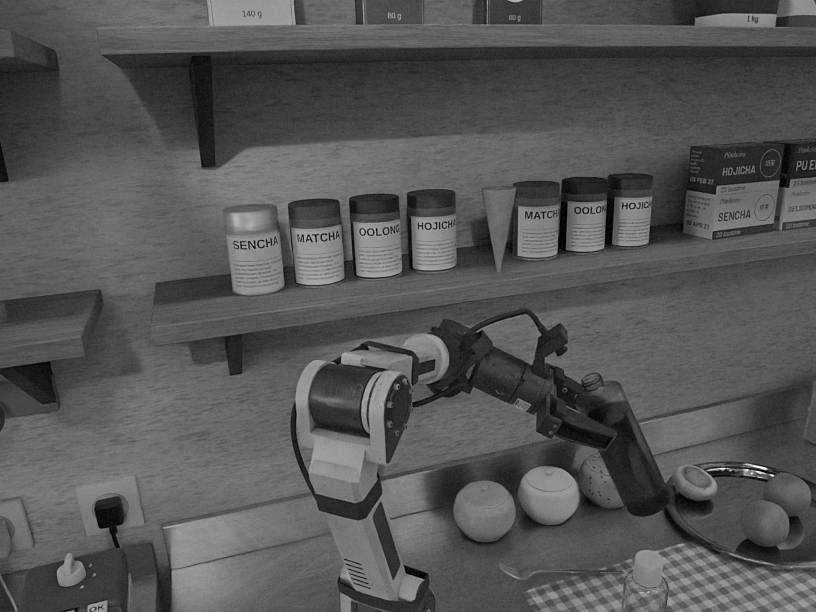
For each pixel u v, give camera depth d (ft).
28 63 2.082
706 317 4.076
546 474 3.596
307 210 2.627
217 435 3.246
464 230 3.354
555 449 3.921
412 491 3.670
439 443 3.696
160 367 3.053
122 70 2.640
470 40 2.274
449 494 3.761
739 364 4.296
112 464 3.114
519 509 3.719
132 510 3.177
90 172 2.713
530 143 3.330
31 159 2.628
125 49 1.941
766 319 4.255
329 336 3.285
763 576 3.121
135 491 3.153
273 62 2.674
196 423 3.192
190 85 2.740
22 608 2.488
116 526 3.122
